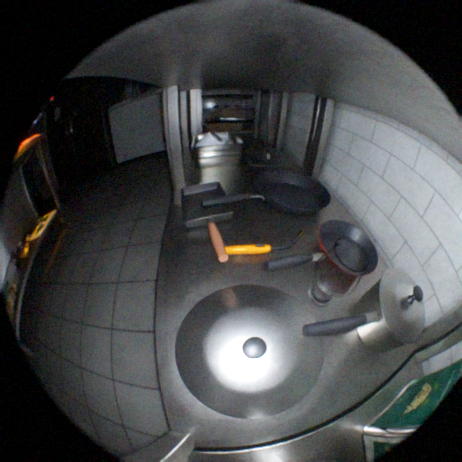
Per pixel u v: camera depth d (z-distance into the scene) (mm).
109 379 262
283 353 235
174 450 59
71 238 654
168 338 260
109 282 517
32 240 361
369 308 256
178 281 347
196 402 182
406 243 339
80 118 670
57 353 196
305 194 615
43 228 427
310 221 510
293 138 923
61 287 426
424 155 190
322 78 192
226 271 374
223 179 664
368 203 489
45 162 294
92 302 439
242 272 375
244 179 671
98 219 781
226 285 351
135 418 191
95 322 389
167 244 415
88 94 478
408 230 326
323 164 709
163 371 213
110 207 866
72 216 814
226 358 226
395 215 373
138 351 371
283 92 728
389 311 204
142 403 246
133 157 1469
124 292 503
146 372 330
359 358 233
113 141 1196
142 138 1339
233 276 366
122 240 674
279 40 67
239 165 803
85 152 1071
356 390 182
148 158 1512
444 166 131
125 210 837
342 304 325
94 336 351
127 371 311
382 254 451
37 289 330
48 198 1099
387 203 398
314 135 622
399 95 76
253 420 164
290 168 827
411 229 313
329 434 121
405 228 338
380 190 417
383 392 159
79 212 846
